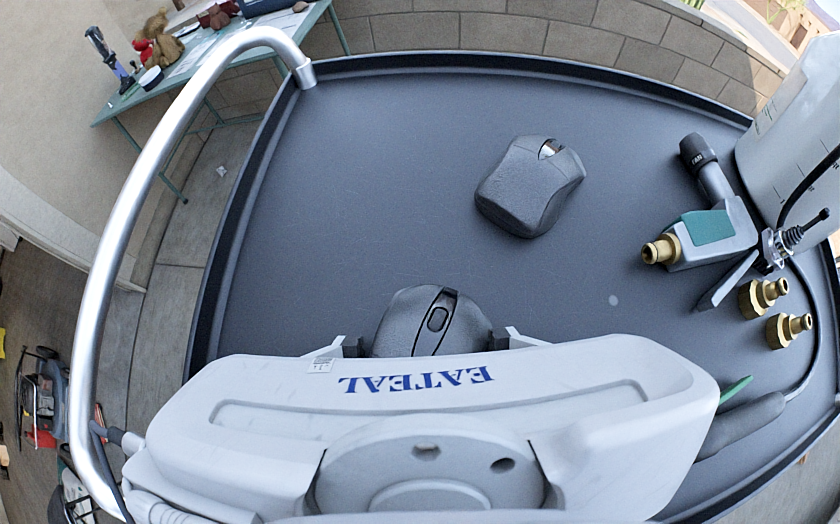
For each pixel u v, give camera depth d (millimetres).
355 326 188
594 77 266
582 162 227
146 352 1028
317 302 196
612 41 1005
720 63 843
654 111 254
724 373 143
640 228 199
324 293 198
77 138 670
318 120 270
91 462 79
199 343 174
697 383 56
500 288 191
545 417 75
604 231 201
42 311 1175
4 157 309
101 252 127
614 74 255
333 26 1110
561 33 1043
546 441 60
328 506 60
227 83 1364
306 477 55
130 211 147
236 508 51
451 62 280
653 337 165
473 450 56
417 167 235
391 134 253
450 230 210
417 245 207
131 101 665
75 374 94
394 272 201
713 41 757
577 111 254
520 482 57
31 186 473
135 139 1015
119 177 956
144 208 1143
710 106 243
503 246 202
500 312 184
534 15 989
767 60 633
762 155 166
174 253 1232
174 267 1199
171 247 1249
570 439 53
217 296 197
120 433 64
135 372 988
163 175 1148
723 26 705
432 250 205
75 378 94
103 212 883
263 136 247
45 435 674
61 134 578
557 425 70
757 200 183
